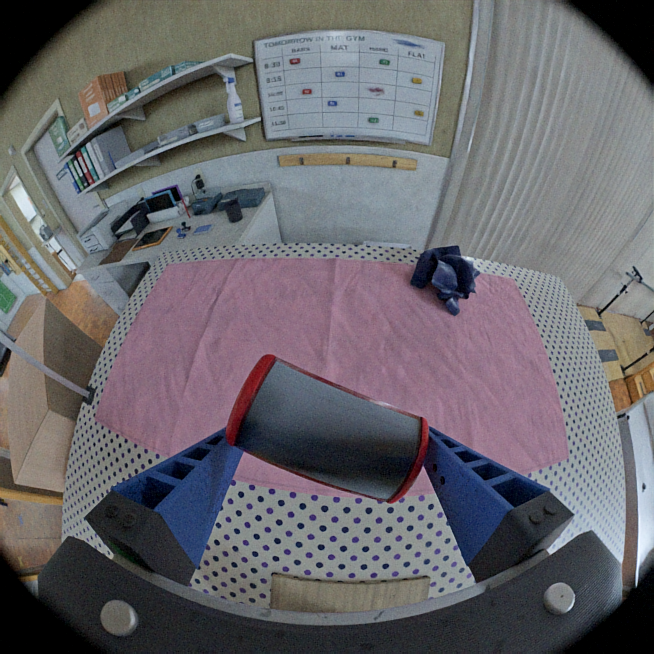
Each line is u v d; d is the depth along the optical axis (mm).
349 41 491
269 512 336
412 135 898
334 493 360
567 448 335
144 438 398
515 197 1003
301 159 1069
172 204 1095
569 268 1298
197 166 1072
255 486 366
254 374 76
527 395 440
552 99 390
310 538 307
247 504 343
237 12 295
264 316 599
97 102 365
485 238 1329
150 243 986
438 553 267
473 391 463
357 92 735
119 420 414
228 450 73
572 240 1073
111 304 1382
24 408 304
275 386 76
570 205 873
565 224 1013
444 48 432
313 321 587
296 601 212
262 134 951
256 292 650
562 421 381
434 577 233
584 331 539
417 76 609
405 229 1438
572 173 685
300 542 302
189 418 439
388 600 208
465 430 414
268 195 1207
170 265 759
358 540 303
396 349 535
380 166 1076
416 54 503
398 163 1045
